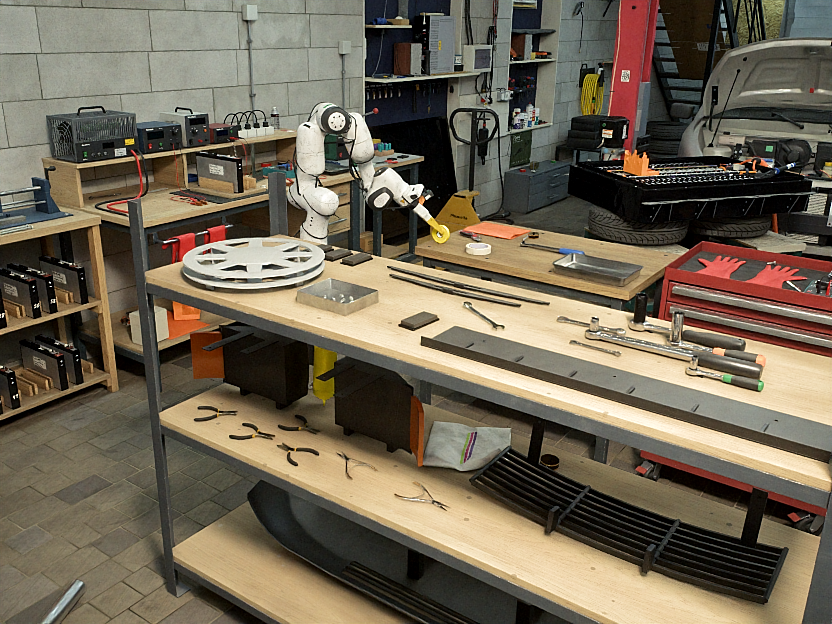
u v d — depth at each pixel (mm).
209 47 4366
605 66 8860
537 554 1729
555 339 1758
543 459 2062
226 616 2404
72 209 3613
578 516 1851
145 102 4107
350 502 1898
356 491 1942
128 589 2508
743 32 12295
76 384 3633
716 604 1594
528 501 1917
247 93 4658
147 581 2544
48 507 2912
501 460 2010
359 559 2417
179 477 3112
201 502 2956
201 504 2948
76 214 3527
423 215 3306
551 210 7622
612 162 5157
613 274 3047
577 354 1681
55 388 3599
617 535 1769
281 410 2332
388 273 2187
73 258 3890
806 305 2580
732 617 1561
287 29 4812
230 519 2609
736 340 1694
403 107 6105
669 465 3016
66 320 4000
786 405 1477
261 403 2371
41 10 3572
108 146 3686
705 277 2744
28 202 3708
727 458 1320
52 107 3707
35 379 3606
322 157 3113
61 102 3737
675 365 1638
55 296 3449
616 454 3345
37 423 3497
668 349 1666
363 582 2332
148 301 2192
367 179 3342
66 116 3599
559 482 1952
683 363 1648
